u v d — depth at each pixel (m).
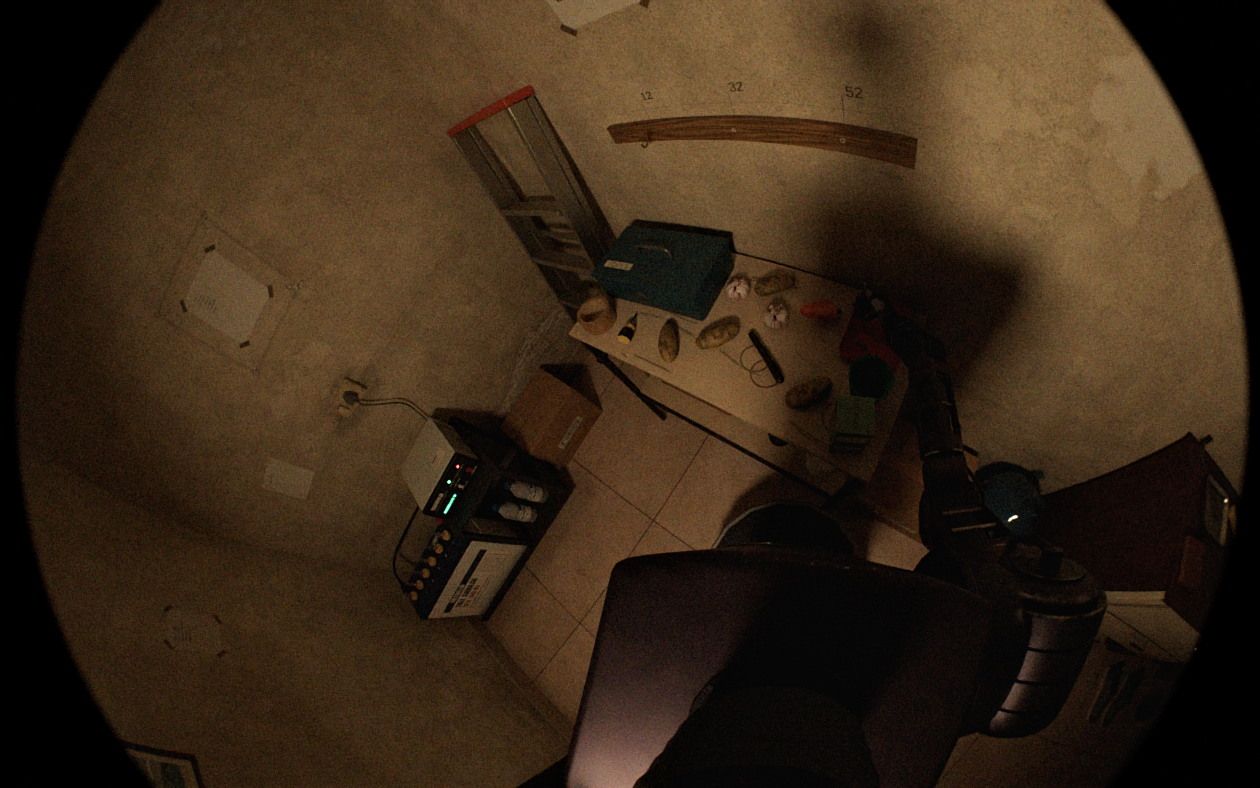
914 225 0.431
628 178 0.814
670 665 0.113
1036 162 0.165
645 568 0.135
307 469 0.965
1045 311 0.310
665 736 0.099
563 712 1.195
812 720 0.056
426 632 1.211
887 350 0.584
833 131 0.374
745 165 0.572
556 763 0.144
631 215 0.978
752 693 0.076
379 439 1.199
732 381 0.715
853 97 0.310
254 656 0.441
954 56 0.148
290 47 0.301
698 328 0.802
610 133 0.655
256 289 0.629
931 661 0.071
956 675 0.062
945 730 0.052
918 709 0.064
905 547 0.956
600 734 0.108
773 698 0.071
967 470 0.315
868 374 0.542
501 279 1.360
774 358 0.693
